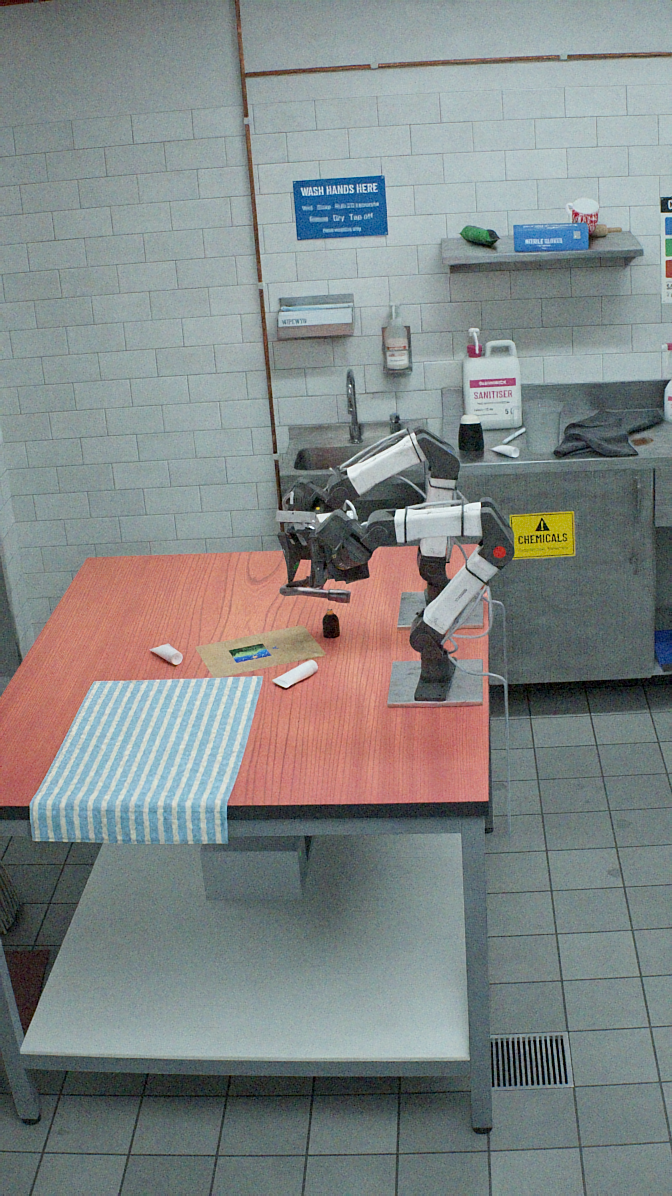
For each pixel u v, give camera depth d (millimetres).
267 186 4824
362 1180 3102
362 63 4655
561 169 4763
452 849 3874
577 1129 3200
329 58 4652
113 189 4844
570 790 4546
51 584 5414
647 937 3835
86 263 4946
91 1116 3331
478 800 2857
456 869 3788
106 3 4602
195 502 5268
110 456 5213
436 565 3578
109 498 5274
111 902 3741
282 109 4723
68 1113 3343
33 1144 3248
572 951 3807
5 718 3293
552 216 4825
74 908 4126
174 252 4922
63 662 3543
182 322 5015
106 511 5294
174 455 5202
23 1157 3208
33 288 4985
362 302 4965
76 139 4781
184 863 3891
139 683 3406
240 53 4626
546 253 4546
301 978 3413
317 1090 3383
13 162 4817
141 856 3933
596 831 4324
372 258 4906
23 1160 3199
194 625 3693
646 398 5029
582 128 4707
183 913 3681
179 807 2904
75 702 3346
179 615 3754
